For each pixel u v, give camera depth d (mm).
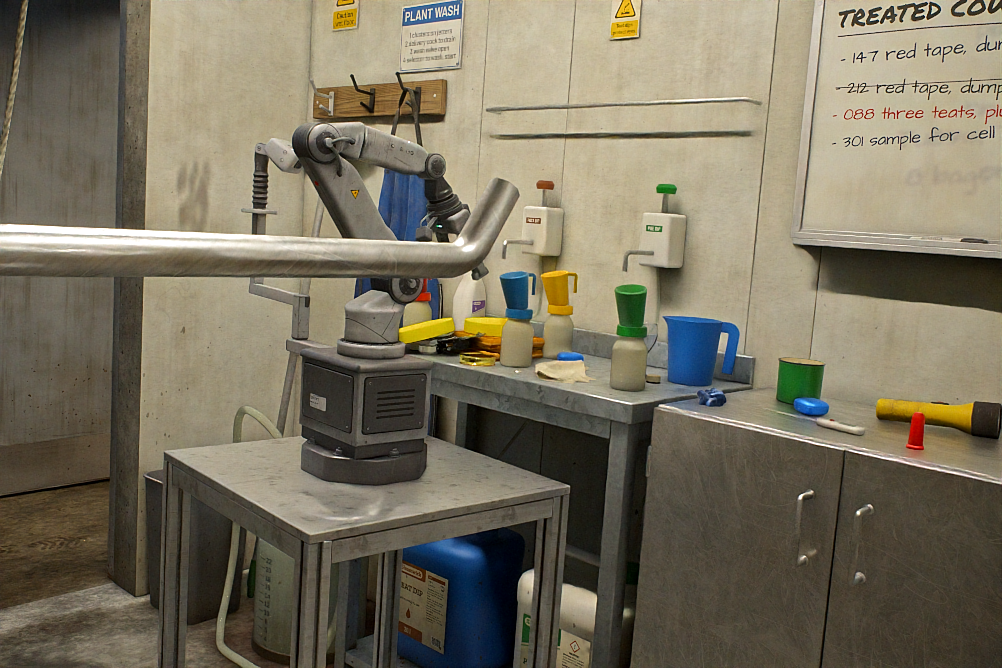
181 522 1808
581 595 1992
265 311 3102
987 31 1706
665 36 2182
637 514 2285
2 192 3586
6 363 3676
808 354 1976
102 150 3846
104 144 3849
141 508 2872
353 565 2360
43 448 3823
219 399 3019
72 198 3782
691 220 2154
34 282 3715
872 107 1851
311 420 1751
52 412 3832
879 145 1845
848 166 1888
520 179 2500
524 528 2537
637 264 2258
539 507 1714
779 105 1999
